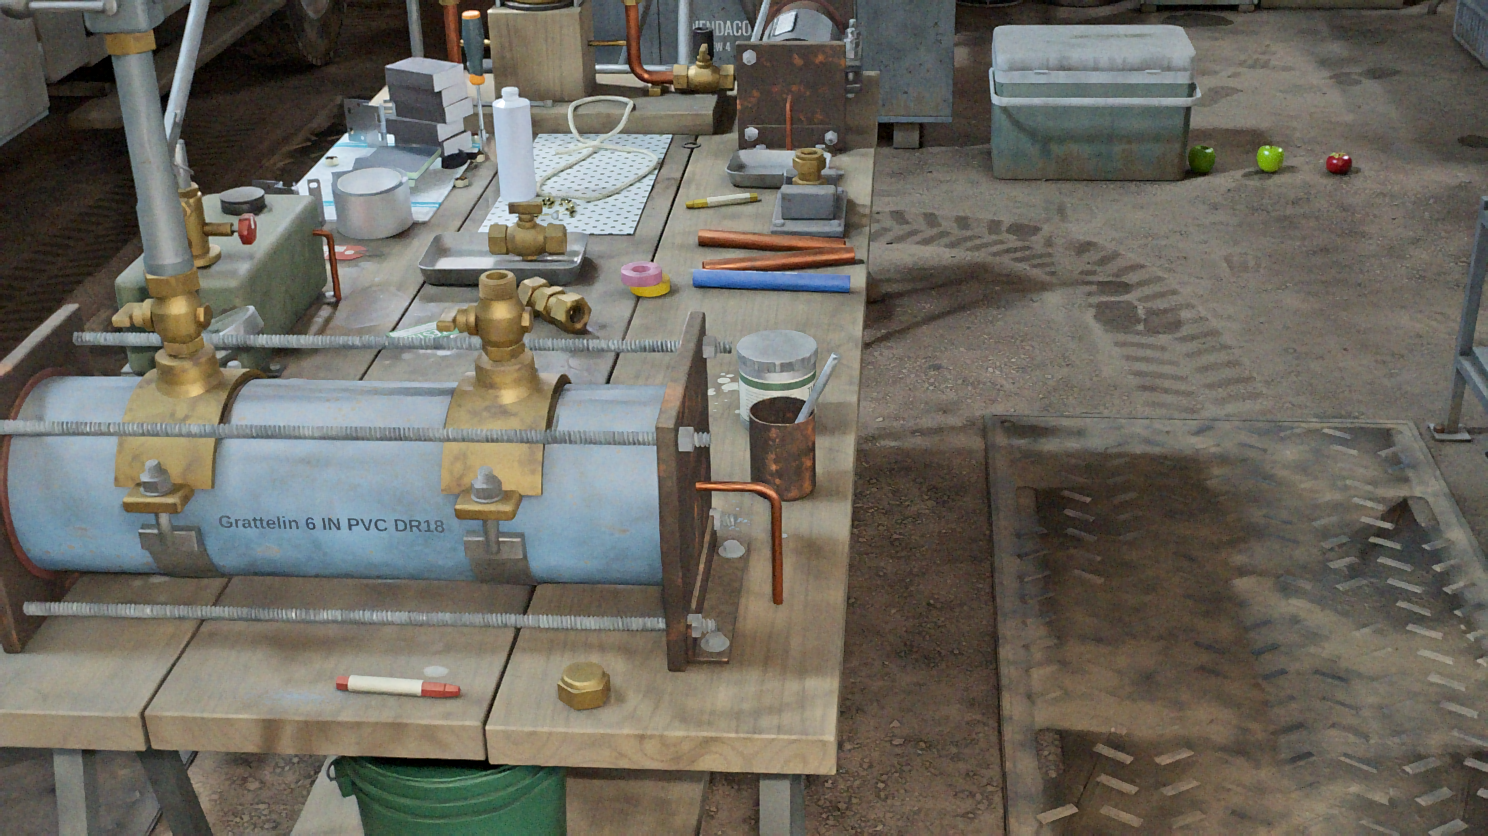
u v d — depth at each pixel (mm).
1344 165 5280
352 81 6462
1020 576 3291
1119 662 3039
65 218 5193
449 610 1616
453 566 1537
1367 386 3999
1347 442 3748
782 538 1719
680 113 2873
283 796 2769
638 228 2502
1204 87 6162
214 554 1546
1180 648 3073
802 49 2735
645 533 1495
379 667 1536
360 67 6635
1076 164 5281
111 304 4573
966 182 5313
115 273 4788
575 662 1492
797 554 1692
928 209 5106
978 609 3205
